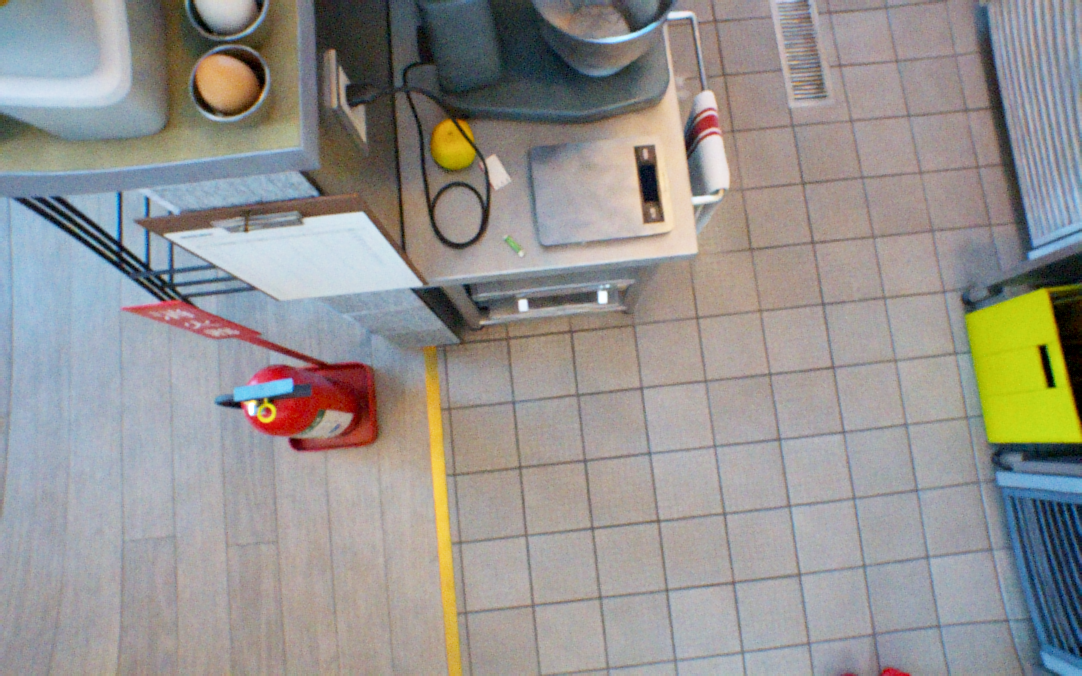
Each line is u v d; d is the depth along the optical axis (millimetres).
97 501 1479
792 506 1482
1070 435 1255
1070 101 1403
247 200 632
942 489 1486
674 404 1514
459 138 963
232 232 680
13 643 1438
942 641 1439
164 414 1508
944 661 1431
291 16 563
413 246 998
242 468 1492
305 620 1443
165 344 1532
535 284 1232
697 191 1091
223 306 1546
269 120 549
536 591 1453
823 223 1577
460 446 1499
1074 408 1243
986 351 1467
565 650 1435
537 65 1003
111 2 479
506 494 1483
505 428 1505
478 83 978
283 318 1542
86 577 1455
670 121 1028
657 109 1031
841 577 1458
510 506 1480
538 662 1433
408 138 1024
